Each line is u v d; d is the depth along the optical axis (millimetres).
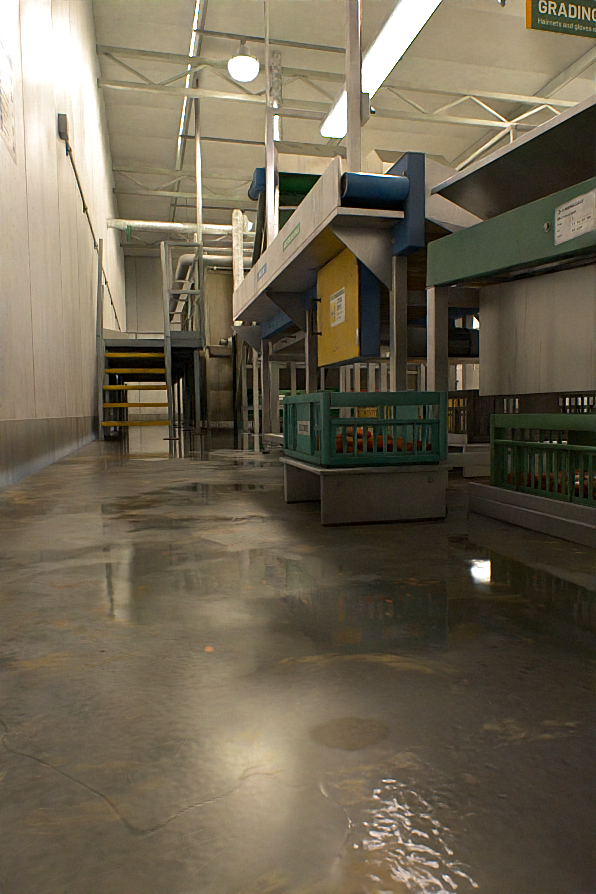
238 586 923
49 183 3542
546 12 5348
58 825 392
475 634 713
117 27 8286
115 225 9815
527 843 370
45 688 589
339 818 395
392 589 897
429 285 1534
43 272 3227
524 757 461
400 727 507
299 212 2037
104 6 7855
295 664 636
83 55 6212
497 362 1461
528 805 405
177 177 13122
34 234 2982
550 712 528
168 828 388
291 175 6231
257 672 618
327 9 7976
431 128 11399
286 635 719
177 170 12732
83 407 5162
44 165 3370
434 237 1801
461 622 754
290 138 11733
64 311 4066
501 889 335
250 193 6477
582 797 413
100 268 6544
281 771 448
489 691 569
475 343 2283
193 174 12811
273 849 368
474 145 12057
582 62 9091
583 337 1174
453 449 2695
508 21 8276
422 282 2445
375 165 6343
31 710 545
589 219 983
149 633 732
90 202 6574
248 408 7320
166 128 11248
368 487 1402
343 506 1391
